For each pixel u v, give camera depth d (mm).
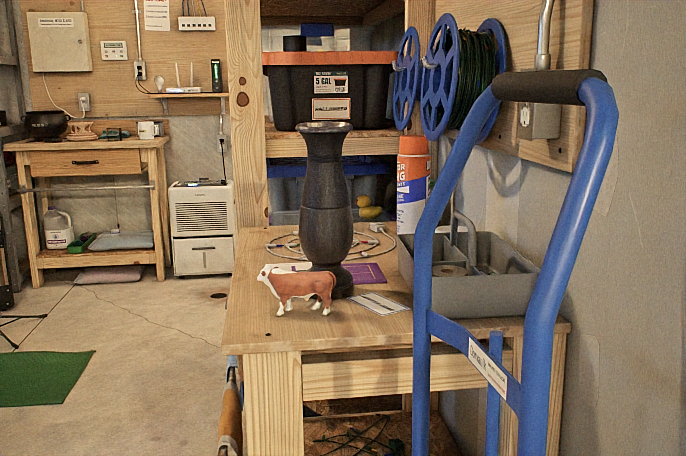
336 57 1760
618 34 851
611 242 890
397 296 1148
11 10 3789
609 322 904
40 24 3762
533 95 653
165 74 4000
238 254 1442
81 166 3661
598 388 941
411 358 1001
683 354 743
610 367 906
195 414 2329
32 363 2738
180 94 3798
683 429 749
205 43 3991
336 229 1101
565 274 525
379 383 1003
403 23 2123
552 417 1059
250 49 1634
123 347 2930
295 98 1816
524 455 555
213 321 3236
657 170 778
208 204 3829
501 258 1238
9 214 3635
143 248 3895
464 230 1415
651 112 785
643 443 832
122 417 2314
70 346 2949
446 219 1708
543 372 533
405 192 1559
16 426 2262
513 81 696
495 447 743
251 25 1622
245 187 1711
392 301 1119
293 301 1127
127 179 4128
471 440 1570
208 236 4071
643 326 821
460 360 1013
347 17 2691
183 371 2678
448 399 1763
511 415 1048
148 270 4136
